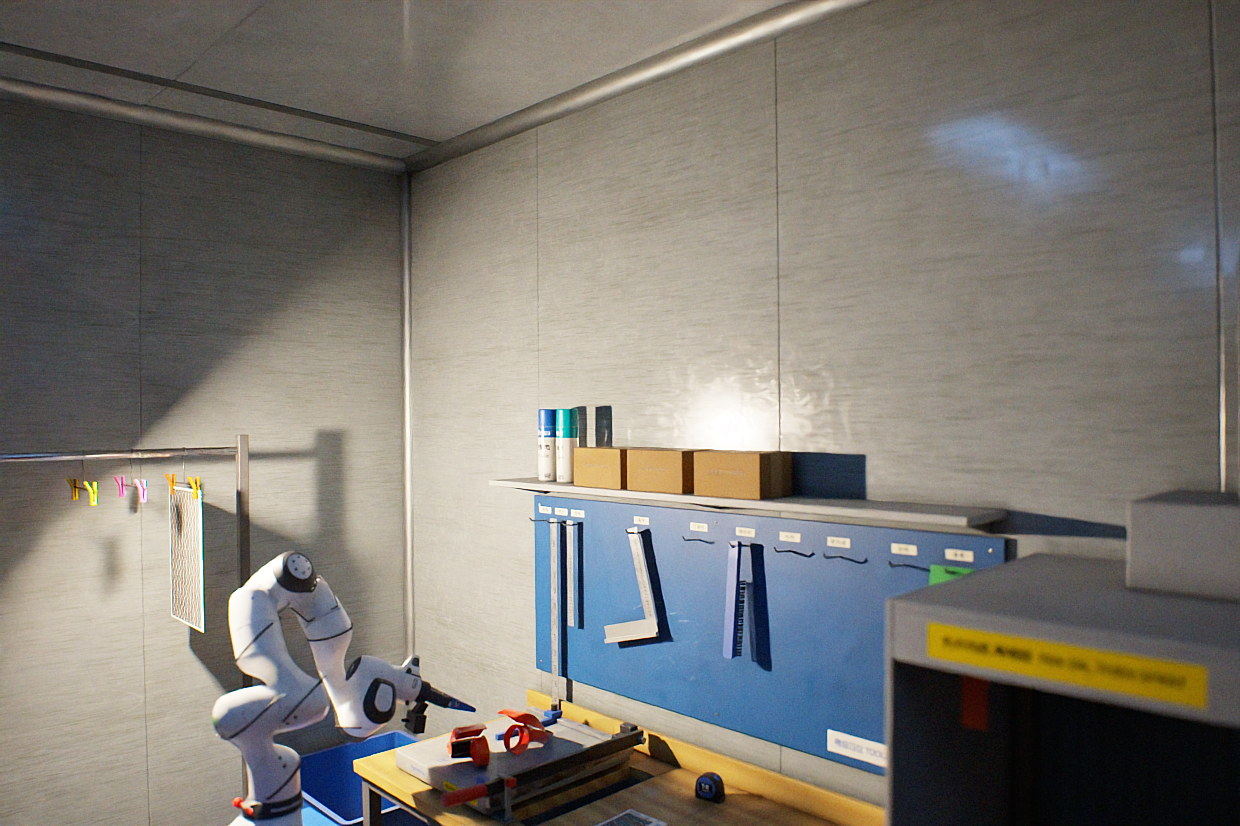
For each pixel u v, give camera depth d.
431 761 2.358
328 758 3.211
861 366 2.079
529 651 2.991
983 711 1.297
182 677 2.928
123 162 2.805
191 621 2.656
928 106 1.950
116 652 2.786
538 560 2.926
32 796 2.612
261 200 3.124
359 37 2.336
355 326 3.380
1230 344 1.541
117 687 2.787
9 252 2.583
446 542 3.349
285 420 3.186
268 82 2.639
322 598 2.212
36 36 2.264
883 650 2.024
